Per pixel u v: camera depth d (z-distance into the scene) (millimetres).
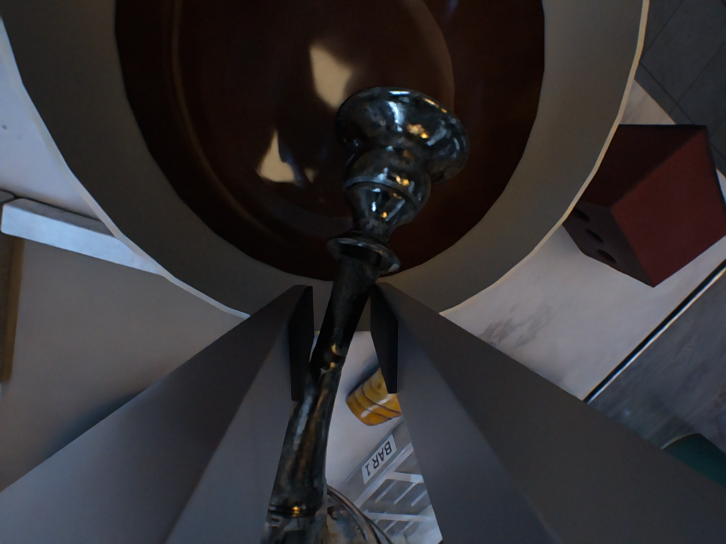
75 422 181
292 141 131
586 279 225
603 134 96
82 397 174
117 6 79
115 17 80
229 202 123
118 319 157
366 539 68
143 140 94
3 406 165
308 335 71
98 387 173
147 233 84
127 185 84
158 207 93
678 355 308
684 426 398
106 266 144
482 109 134
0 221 120
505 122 129
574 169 105
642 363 299
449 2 117
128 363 170
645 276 161
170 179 101
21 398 166
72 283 144
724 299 278
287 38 114
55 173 124
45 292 143
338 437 247
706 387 358
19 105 112
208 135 118
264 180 136
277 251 129
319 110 127
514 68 118
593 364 280
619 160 144
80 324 154
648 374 312
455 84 135
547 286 219
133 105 90
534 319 233
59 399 171
